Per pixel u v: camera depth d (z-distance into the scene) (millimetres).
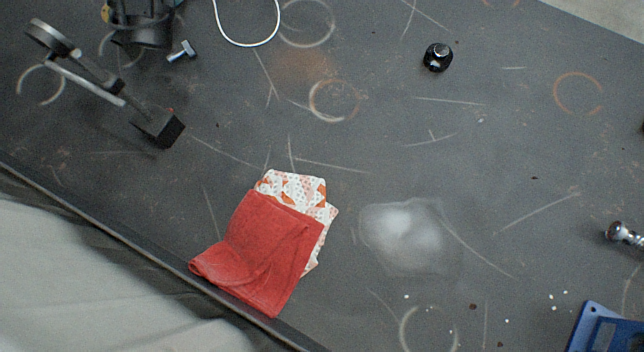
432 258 613
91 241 589
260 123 683
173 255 611
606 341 532
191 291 656
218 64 716
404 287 603
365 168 656
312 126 679
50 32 517
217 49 725
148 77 712
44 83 714
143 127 626
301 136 674
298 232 575
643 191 634
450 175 649
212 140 676
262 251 578
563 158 652
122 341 340
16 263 374
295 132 676
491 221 627
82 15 752
